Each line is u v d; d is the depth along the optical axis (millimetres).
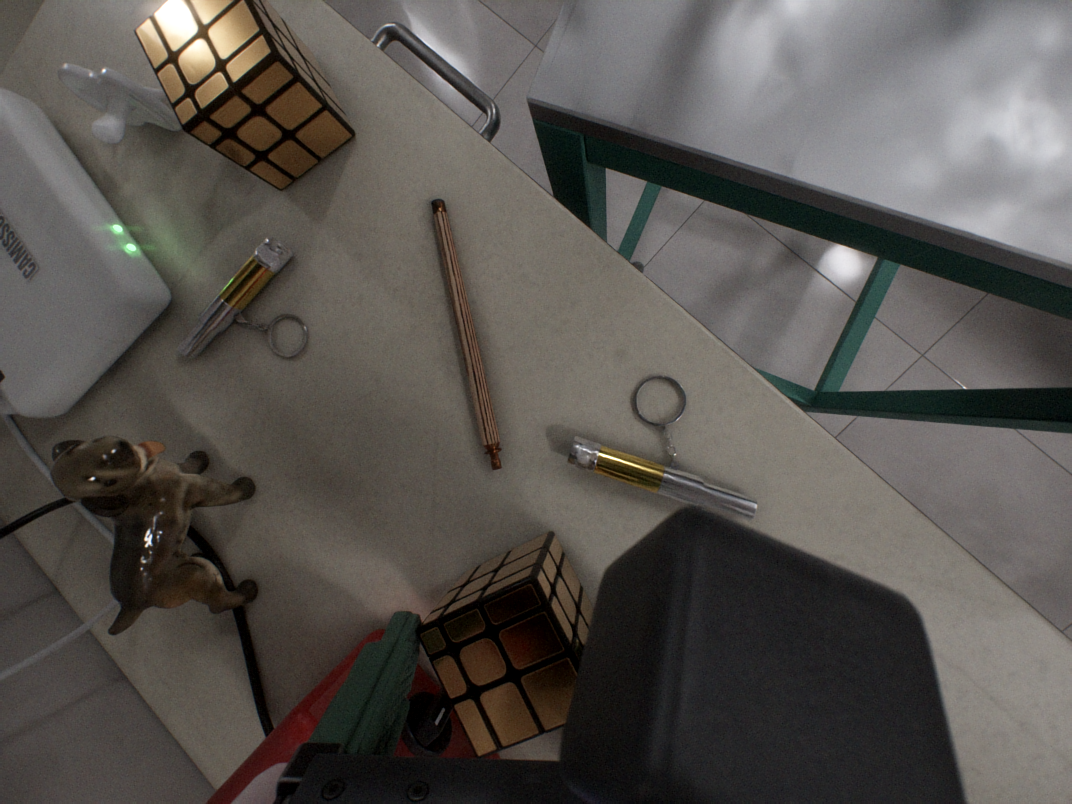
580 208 326
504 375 217
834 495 190
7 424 275
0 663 236
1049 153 177
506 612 160
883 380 933
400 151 226
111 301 227
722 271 991
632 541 207
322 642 239
